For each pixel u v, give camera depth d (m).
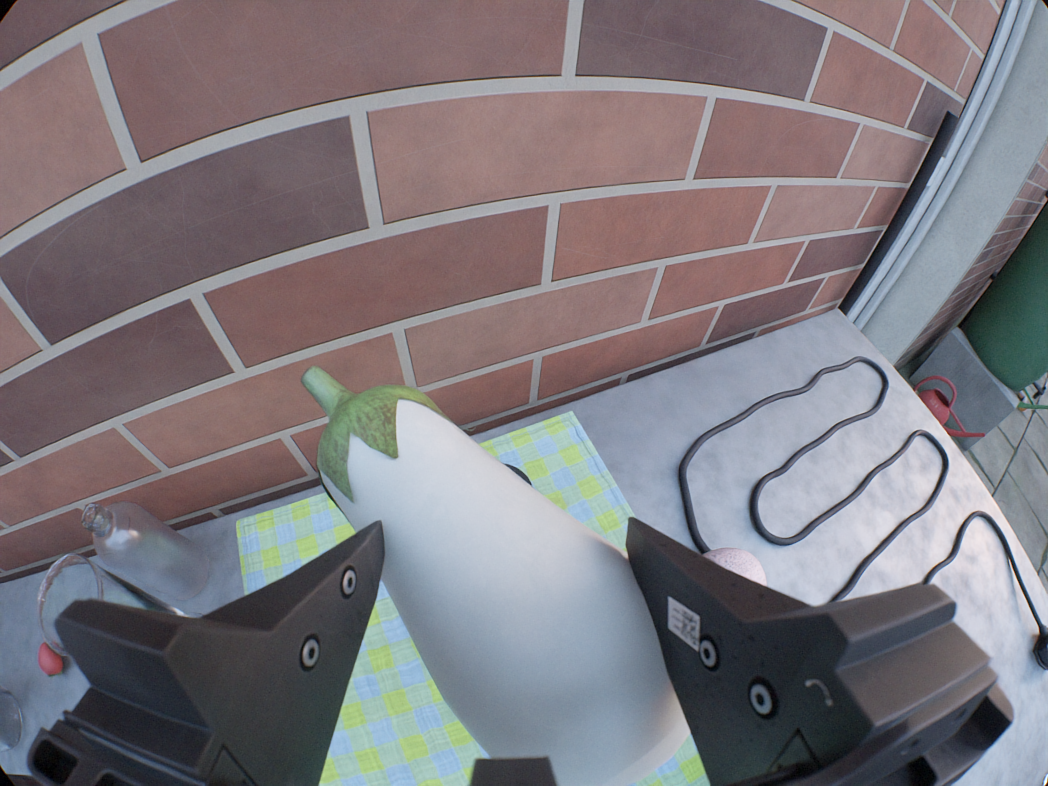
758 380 0.414
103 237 0.147
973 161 0.822
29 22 0.057
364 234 0.227
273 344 0.253
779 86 0.245
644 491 0.335
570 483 0.335
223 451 0.299
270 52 0.132
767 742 0.054
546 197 0.259
